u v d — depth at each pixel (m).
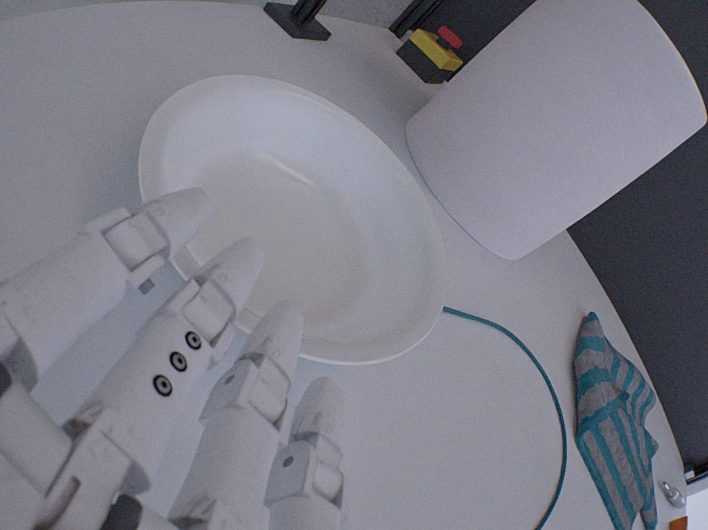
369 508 0.155
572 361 0.361
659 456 0.455
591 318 0.425
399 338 0.156
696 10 0.301
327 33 0.377
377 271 0.215
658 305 0.534
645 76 0.201
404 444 0.186
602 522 0.261
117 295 0.054
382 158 0.227
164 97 0.204
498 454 0.223
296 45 0.342
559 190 0.289
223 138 0.189
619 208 0.524
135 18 0.223
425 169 0.340
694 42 0.332
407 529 0.159
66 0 0.291
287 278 0.185
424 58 0.497
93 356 0.120
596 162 0.262
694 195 0.435
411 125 0.368
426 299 0.183
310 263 0.199
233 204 0.187
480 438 0.221
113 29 0.203
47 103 0.149
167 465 0.117
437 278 0.194
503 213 0.318
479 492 0.197
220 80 0.170
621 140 0.241
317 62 0.346
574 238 0.588
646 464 0.364
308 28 0.354
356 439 0.172
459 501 0.186
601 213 0.545
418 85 0.490
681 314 0.510
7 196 0.118
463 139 0.309
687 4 0.306
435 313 0.177
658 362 0.563
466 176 0.316
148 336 0.056
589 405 0.301
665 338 0.542
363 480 0.162
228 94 0.175
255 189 0.201
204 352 0.064
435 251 0.206
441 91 0.348
